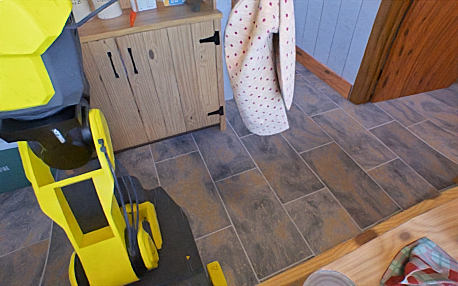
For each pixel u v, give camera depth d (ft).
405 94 7.176
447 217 1.826
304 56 8.379
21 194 4.960
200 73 5.024
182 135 6.154
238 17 0.884
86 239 1.987
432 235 1.727
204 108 5.610
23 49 1.110
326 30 7.185
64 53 1.293
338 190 4.967
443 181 5.080
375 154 5.641
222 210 4.675
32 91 1.287
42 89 1.297
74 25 1.222
